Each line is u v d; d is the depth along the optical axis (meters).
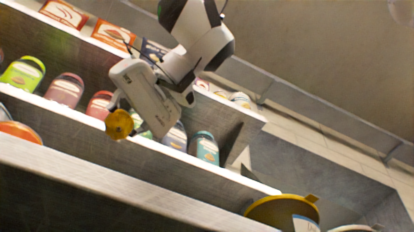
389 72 2.295
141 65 0.794
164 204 0.451
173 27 0.785
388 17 2.084
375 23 2.104
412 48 2.199
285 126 2.058
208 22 0.777
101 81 1.313
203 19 0.774
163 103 0.867
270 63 2.253
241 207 1.166
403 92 2.384
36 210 0.435
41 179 0.404
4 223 0.449
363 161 2.225
